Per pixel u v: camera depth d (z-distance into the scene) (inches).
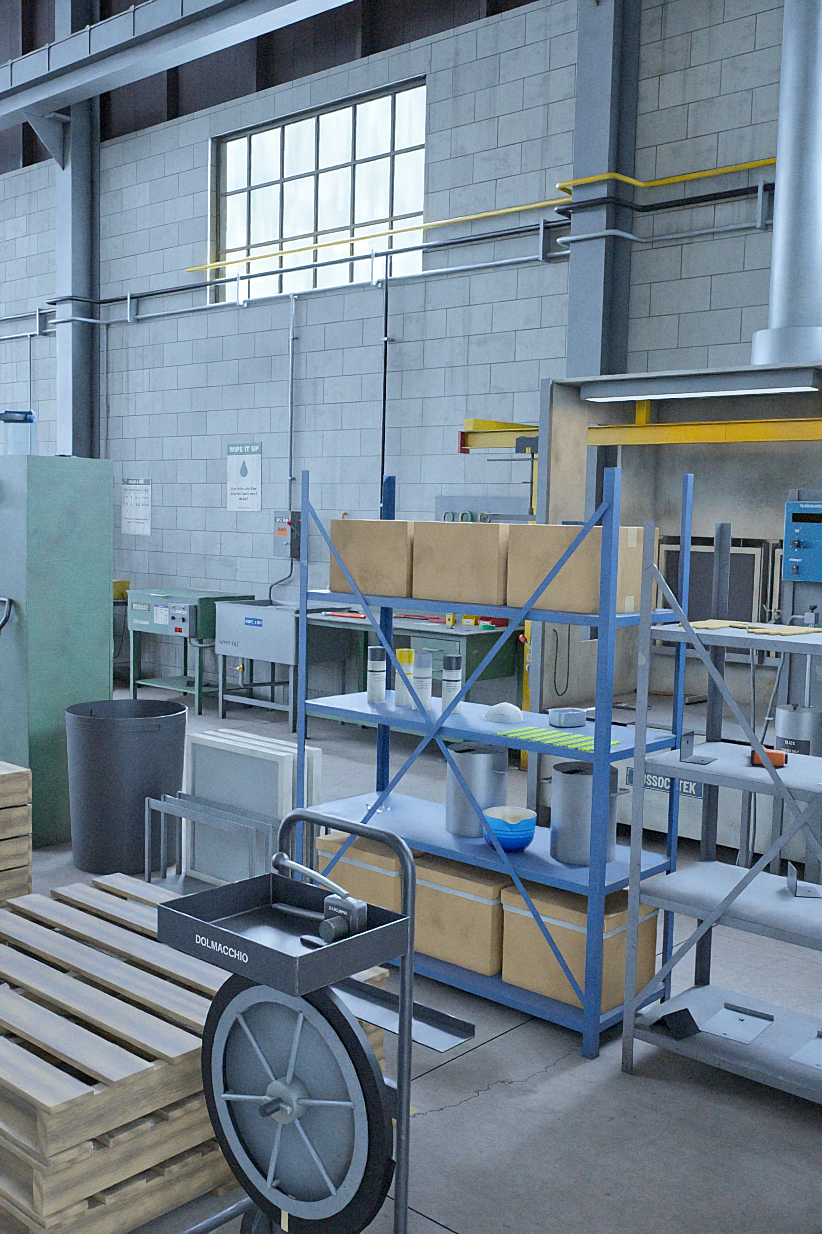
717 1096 131.46
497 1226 106.37
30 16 464.49
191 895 89.37
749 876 124.89
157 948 129.68
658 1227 106.85
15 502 215.75
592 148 281.40
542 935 147.73
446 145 325.50
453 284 326.32
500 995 148.23
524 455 313.45
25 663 216.27
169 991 118.20
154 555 421.83
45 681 218.60
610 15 276.45
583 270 284.72
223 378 392.20
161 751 205.56
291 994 77.73
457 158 323.22
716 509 258.66
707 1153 119.56
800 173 243.76
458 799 159.00
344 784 278.12
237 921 91.43
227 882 193.98
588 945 138.99
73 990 117.89
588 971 139.18
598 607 139.18
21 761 218.89
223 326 390.87
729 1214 109.14
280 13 329.27
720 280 274.41
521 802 264.81
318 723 357.87
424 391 335.14
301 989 77.89
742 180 269.68
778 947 178.16
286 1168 89.92
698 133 276.21
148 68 372.84
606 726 136.22
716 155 273.54
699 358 278.87
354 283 348.50
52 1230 96.74
